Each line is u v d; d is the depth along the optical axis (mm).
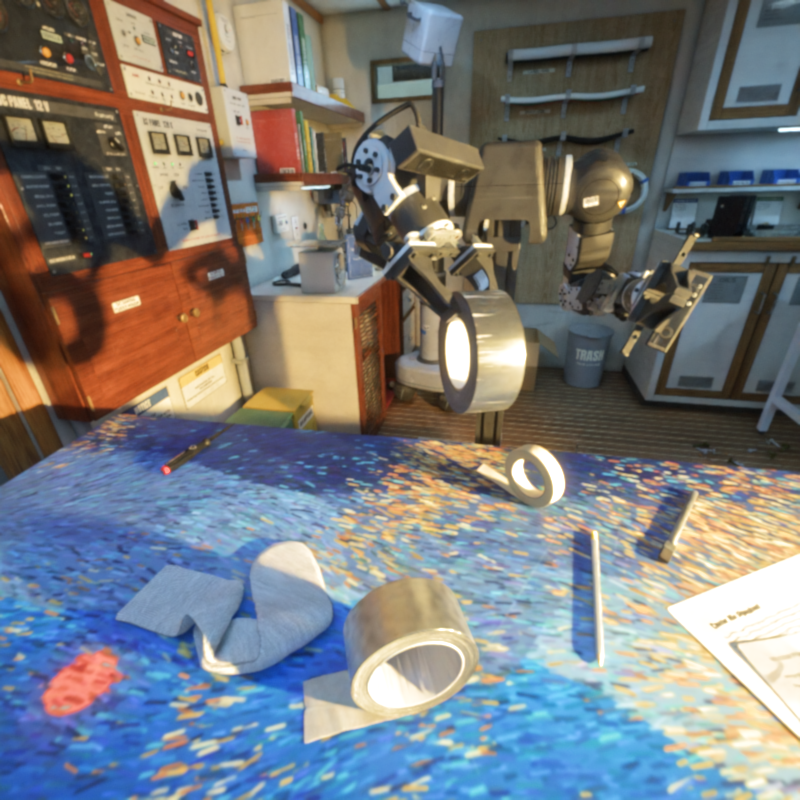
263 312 1851
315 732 350
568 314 2811
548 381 2790
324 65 2497
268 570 487
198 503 610
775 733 341
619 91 2138
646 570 485
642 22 2100
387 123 2556
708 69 1937
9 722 365
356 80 2494
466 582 477
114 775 329
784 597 448
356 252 702
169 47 1252
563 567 492
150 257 1250
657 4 2071
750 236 2051
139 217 1197
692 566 488
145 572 503
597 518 560
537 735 345
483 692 375
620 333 2790
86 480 666
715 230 2039
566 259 879
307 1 2194
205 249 1478
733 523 545
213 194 1486
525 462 674
